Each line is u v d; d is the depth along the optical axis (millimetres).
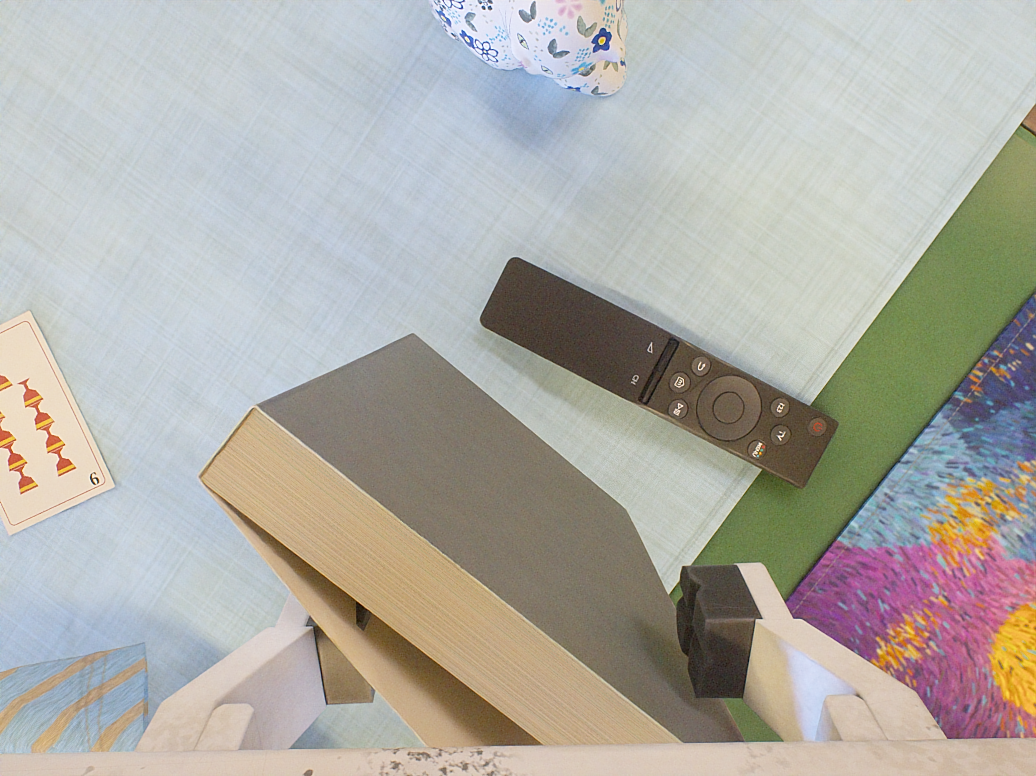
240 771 82
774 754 83
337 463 105
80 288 344
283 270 338
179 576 352
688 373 312
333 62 331
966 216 323
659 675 131
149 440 348
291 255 338
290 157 335
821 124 321
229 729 96
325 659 119
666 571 339
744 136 323
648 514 338
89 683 314
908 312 327
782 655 112
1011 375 324
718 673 121
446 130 330
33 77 338
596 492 257
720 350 331
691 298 330
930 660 335
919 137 320
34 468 351
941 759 82
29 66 338
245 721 97
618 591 162
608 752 84
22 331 346
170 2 332
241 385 343
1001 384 324
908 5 316
